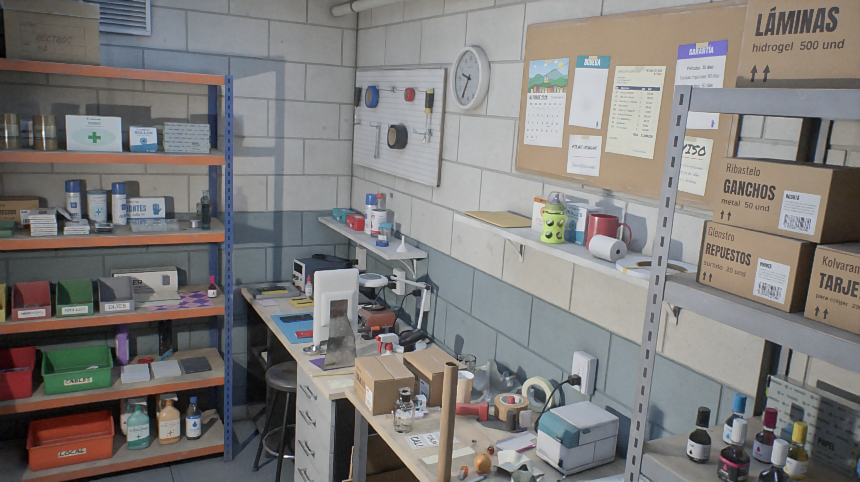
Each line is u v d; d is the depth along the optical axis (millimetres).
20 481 3019
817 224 1101
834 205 1099
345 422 2530
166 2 3270
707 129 1693
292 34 3572
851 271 1040
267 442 3481
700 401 1763
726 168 1233
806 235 1117
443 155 2925
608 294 2049
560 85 2187
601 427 1918
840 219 1117
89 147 2955
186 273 3572
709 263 1272
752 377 1625
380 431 2106
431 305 3077
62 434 3364
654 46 1835
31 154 2782
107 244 2981
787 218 1142
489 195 2613
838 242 1146
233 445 3602
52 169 3197
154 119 3350
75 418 3378
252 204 3657
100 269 3377
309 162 3755
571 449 1870
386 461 2511
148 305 3203
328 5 3627
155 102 3336
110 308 3067
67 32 2798
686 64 1741
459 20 2763
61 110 3162
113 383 3194
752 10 1199
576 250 1905
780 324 1095
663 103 1814
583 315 2154
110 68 2848
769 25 1173
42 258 3251
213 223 3404
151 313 3126
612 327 2040
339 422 2518
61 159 2834
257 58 3519
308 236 3840
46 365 3252
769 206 1168
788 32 1145
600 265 1751
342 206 3898
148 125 3343
